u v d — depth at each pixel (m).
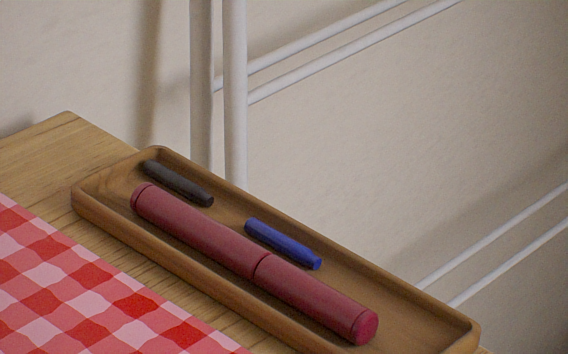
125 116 0.807
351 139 0.991
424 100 1.042
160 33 0.800
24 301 0.614
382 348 0.603
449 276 1.188
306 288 0.609
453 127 1.090
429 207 1.113
